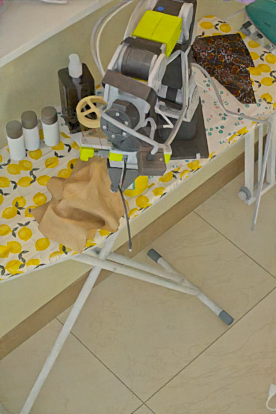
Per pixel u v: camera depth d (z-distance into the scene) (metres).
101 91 2.000
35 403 2.506
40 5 1.580
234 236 2.873
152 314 2.692
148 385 2.546
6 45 1.514
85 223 1.710
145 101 1.459
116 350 2.615
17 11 1.570
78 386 2.541
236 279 2.772
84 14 1.583
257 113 1.964
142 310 2.700
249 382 2.554
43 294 2.552
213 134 1.924
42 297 2.559
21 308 2.507
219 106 1.976
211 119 1.951
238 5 2.358
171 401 2.515
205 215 2.924
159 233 2.853
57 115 1.953
